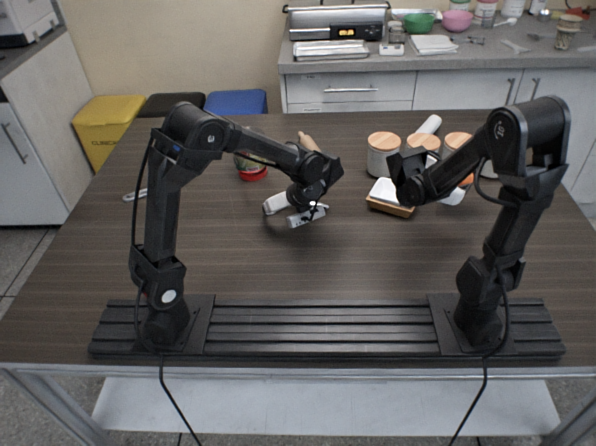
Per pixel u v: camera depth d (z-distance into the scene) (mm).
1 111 1649
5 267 2002
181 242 1037
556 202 1080
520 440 1312
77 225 1104
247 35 1993
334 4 1558
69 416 1027
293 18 1573
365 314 805
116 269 978
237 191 1180
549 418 1138
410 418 1162
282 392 1238
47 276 972
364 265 951
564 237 985
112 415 1206
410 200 797
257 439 1360
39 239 2143
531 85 1545
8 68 1591
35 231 2192
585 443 1291
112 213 1135
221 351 761
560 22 1420
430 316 794
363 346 754
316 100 1619
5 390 1522
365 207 1102
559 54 1446
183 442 1362
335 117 1473
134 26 1976
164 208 628
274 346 763
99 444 1162
